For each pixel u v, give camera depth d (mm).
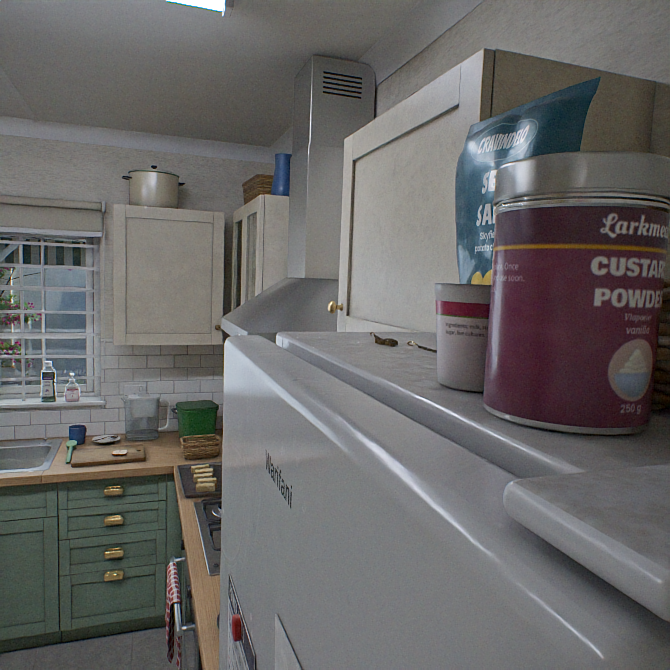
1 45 1904
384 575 221
